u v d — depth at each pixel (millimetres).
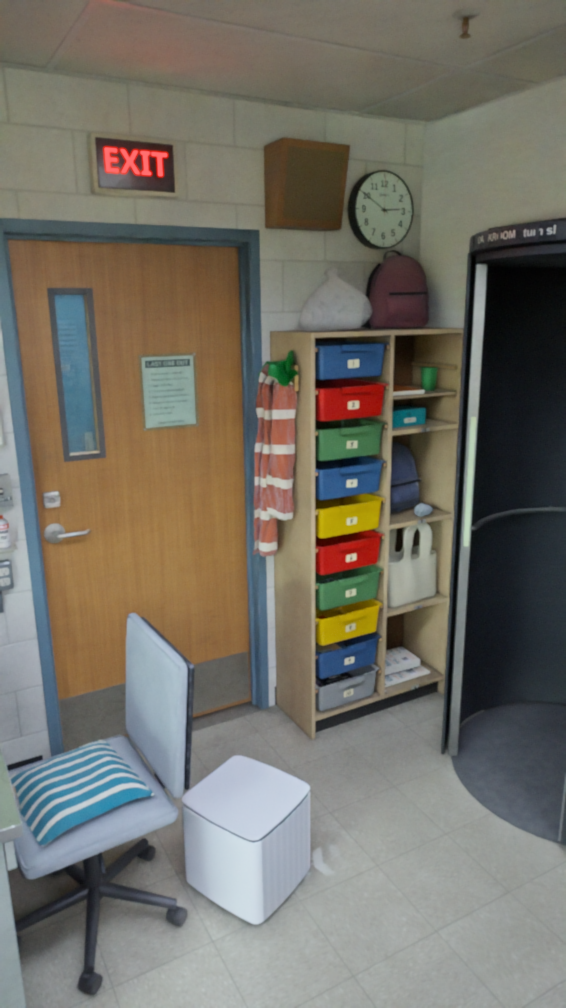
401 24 1984
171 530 3017
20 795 2049
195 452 2989
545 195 2580
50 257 2542
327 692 3110
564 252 2059
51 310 2580
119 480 2856
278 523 3116
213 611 3210
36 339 2582
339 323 3097
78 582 2870
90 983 1961
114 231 2547
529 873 2379
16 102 2316
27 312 2547
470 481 2655
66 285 2590
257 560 3172
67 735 3000
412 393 2995
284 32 2032
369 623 3130
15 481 2587
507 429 2985
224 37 2064
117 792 2030
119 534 2908
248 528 3163
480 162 2828
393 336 2843
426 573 3272
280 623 3240
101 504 2842
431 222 3122
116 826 1963
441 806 2702
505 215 2755
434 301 3176
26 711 2809
